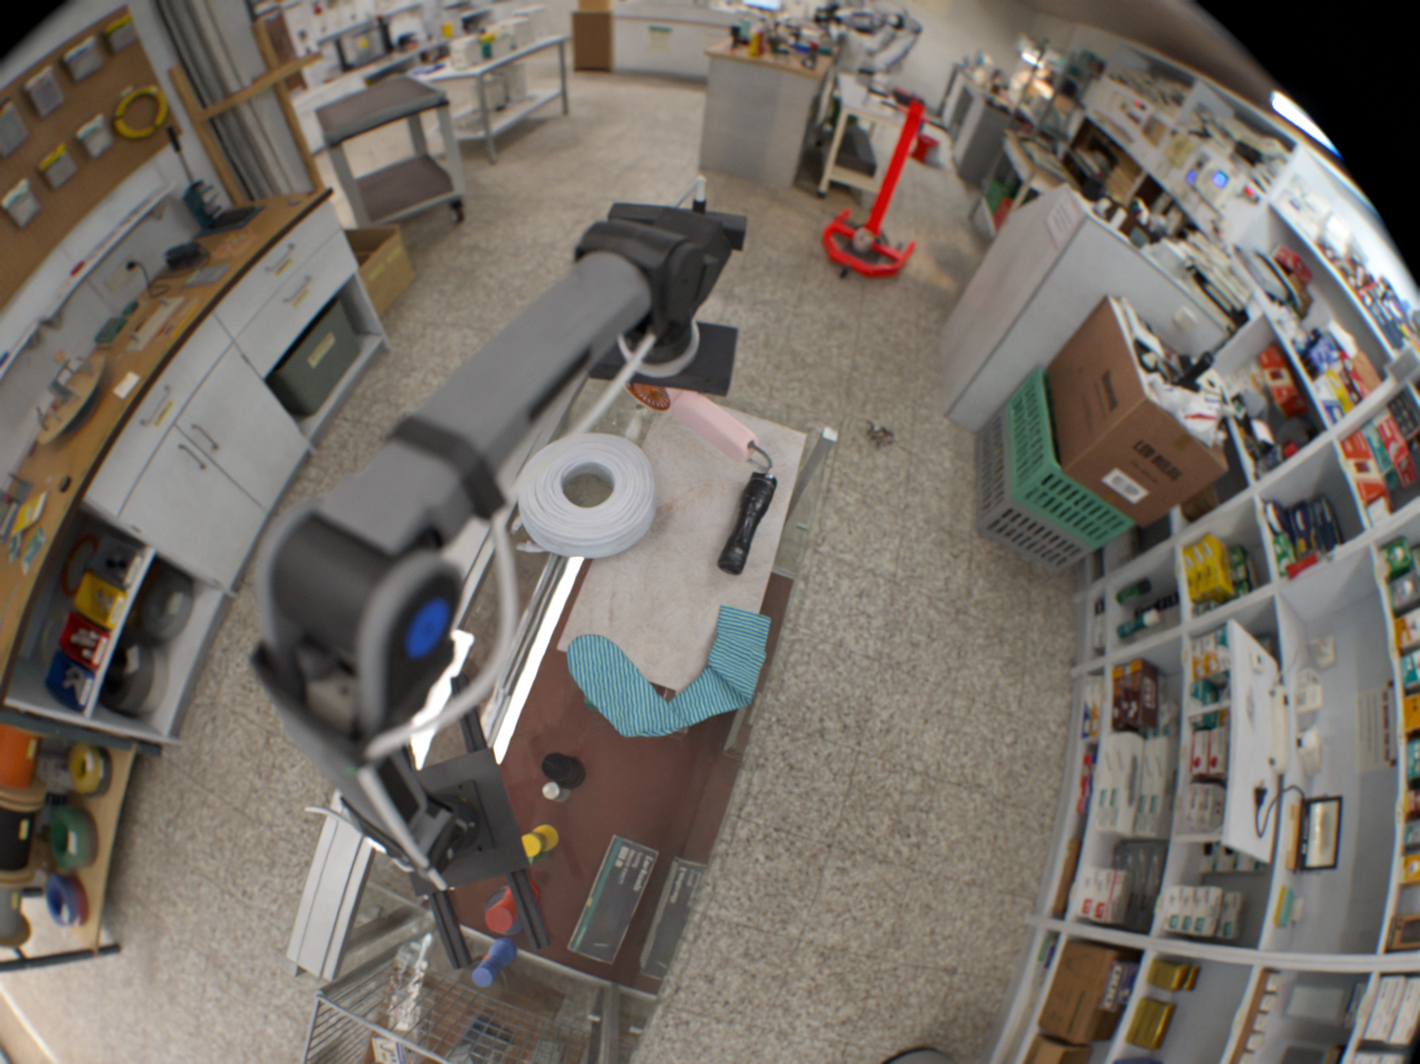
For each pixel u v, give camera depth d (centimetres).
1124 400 93.3
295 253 117.2
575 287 25.7
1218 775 83.6
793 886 145.5
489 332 194.7
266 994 132.4
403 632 20.4
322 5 143.0
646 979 138.8
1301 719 57.6
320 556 19.8
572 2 294.9
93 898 121.4
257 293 112.9
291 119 107.2
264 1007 131.1
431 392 186.5
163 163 75.0
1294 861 47.9
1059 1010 105.4
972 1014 133.0
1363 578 36.7
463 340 193.7
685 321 35.7
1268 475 67.1
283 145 116.8
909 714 157.9
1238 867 70.1
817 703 158.6
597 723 110.5
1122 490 115.7
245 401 131.5
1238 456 92.2
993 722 157.3
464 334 194.7
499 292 201.7
